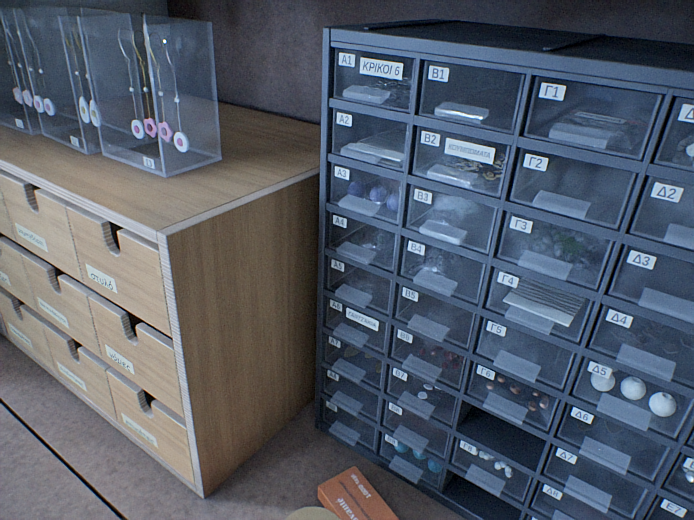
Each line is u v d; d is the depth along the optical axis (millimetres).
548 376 322
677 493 298
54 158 404
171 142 448
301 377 484
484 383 374
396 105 311
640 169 244
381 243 384
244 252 359
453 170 307
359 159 344
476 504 411
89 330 424
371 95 340
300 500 419
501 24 407
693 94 220
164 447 425
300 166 412
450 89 333
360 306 391
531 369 319
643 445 300
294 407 492
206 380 370
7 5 484
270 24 540
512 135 274
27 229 420
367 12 470
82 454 449
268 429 465
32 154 411
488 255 311
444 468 404
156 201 339
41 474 429
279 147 454
